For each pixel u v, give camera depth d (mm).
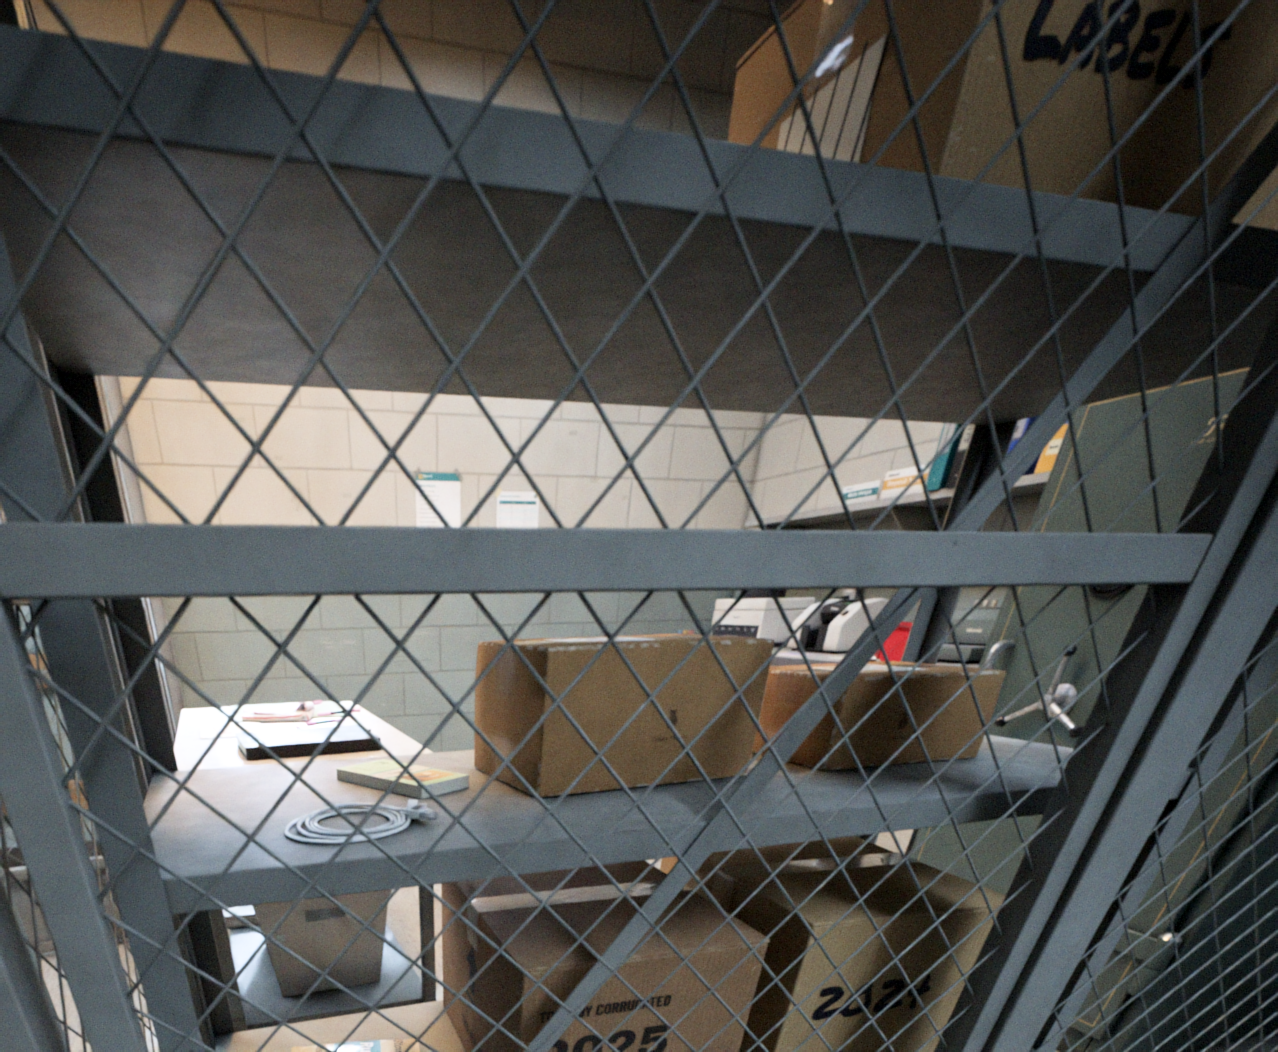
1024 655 1836
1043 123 498
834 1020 901
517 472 3205
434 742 3739
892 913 833
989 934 750
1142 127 514
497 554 403
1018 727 1879
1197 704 608
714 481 3459
